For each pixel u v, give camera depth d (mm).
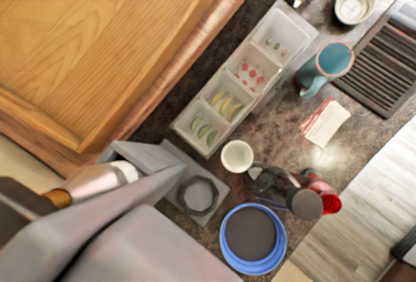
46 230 89
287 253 526
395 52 539
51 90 376
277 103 541
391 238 1428
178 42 369
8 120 383
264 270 498
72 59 378
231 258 511
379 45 538
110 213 124
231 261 505
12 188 130
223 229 516
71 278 97
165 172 297
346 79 539
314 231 1429
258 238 522
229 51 547
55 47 379
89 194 184
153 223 135
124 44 379
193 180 493
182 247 133
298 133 538
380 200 1438
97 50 378
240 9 551
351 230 1430
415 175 1444
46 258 86
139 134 538
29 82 376
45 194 154
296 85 543
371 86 534
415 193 1440
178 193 510
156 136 538
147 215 139
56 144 381
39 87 376
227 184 533
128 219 123
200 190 510
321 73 438
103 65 377
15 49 378
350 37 548
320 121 535
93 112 374
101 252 97
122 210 138
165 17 381
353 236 1428
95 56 378
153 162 302
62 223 95
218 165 535
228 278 141
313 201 246
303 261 1421
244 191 532
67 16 381
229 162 527
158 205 531
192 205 509
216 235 528
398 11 541
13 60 377
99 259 96
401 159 1448
